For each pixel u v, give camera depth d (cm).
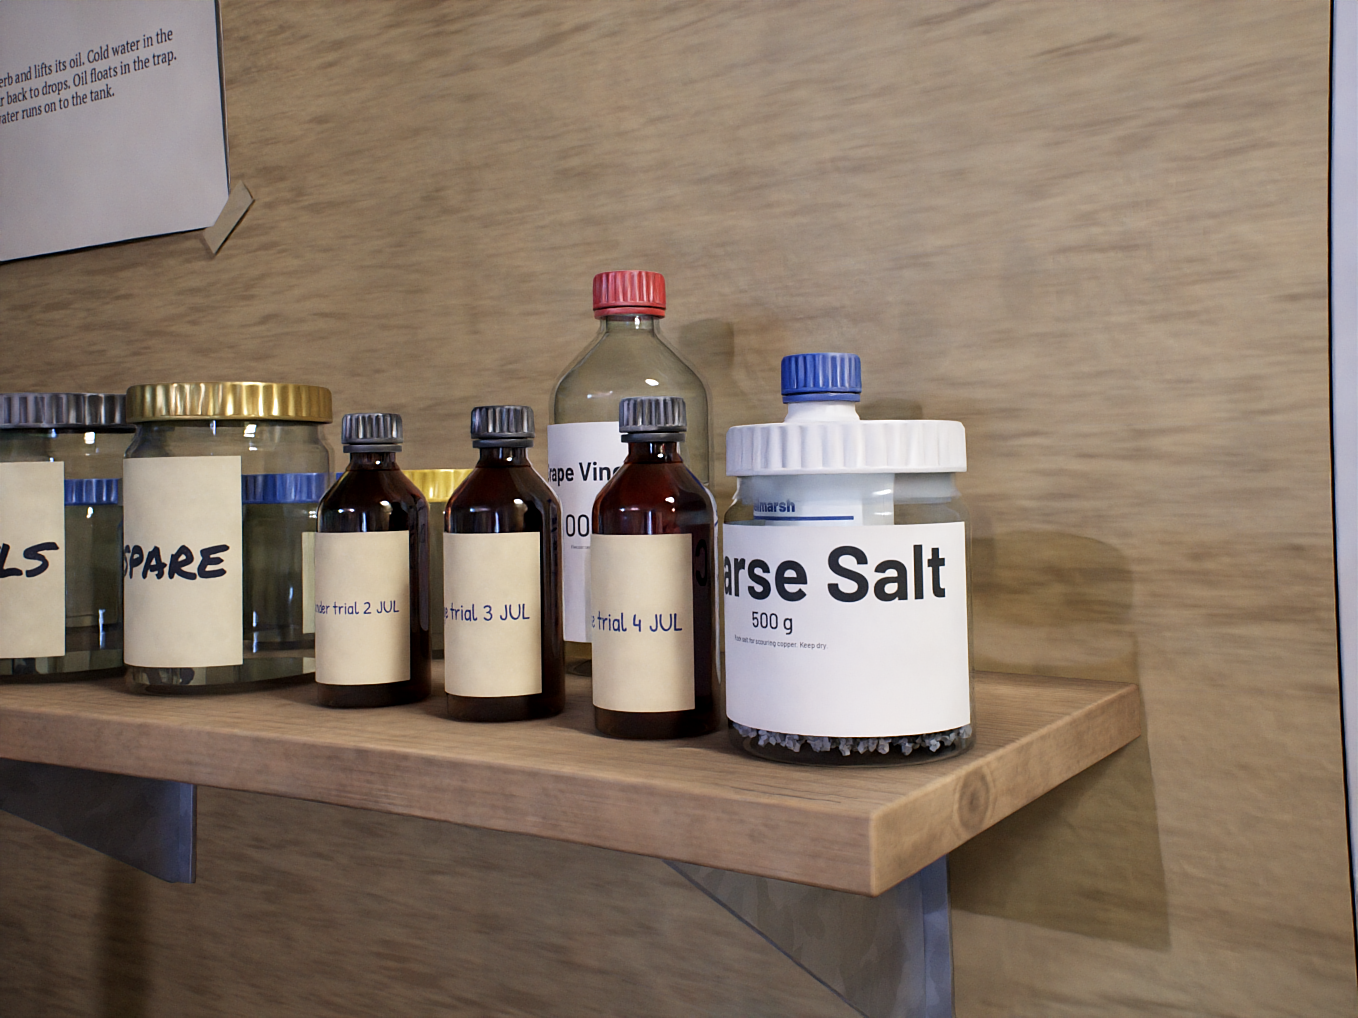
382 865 78.9
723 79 65.6
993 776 41.0
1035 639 57.0
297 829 83.0
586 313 70.4
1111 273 55.2
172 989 89.3
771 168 64.1
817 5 62.7
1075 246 56.0
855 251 61.6
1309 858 51.4
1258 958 52.4
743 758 40.8
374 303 79.3
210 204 86.9
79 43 93.9
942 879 59.0
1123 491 54.9
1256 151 52.2
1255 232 52.2
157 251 90.4
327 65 81.2
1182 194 53.7
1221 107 52.9
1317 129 51.1
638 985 68.7
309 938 82.3
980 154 58.3
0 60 98.9
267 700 54.2
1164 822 54.2
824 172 62.5
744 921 47.4
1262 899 52.3
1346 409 50.5
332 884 81.2
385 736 45.8
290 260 83.3
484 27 74.2
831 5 62.3
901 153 60.3
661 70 67.7
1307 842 51.4
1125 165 54.9
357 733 46.5
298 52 82.6
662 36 67.6
